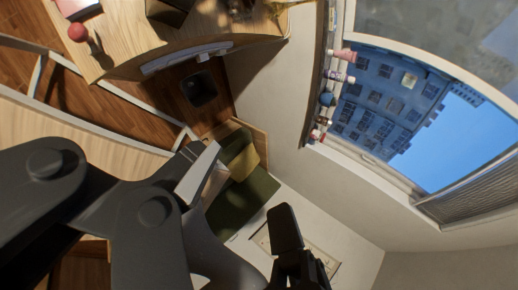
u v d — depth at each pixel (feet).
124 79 0.595
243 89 2.772
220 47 0.967
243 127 3.462
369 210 1.738
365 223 2.001
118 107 1.351
